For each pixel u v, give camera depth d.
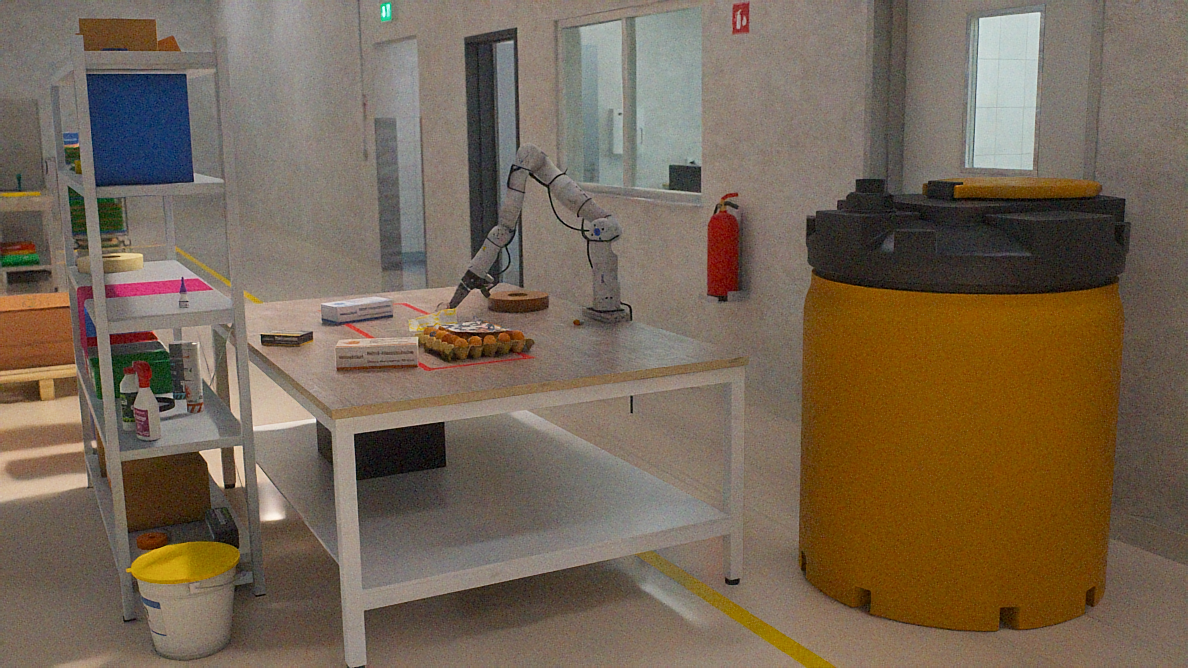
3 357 6.359
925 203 3.390
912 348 3.238
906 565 3.352
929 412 3.245
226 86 3.363
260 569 3.636
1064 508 3.290
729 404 3.581
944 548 3.297
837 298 3.437
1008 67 6.108
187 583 3.135
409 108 12.007
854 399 3.390
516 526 3.568
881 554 3.393
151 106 3.357
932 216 3.321
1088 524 3.358
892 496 3.343
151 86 3.348
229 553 3.315
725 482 3.645
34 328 6.417
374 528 3.565
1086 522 3.350
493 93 9.085
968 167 4.688
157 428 3.533
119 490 3.401
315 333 4.032
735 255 5.820
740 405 3.585
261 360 3.774
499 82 9.040
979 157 6.111
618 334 3.935
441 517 3.657
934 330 3.203
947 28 4.717
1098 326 3.243
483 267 4.313
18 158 11.517
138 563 3.246
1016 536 3.266
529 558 3.320
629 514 3.662
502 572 3.286
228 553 3.315
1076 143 4.208
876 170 4.980
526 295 4.495
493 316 4.327
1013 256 3.120
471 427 4.720
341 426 2.998
